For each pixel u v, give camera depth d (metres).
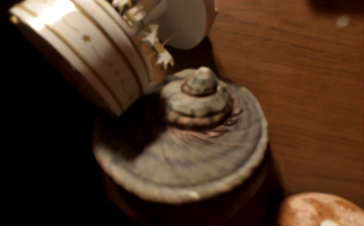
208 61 0.210
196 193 0.117
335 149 0.181
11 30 0.137
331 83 0.178
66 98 0.191
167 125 0.142
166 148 0.133
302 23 0.181
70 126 0.204
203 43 0.210
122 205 0.144
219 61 0.206
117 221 0.268
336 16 0.173
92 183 0.260
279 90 0.191
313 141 0.186
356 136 0.175
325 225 0.148
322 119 0.182
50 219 0.209
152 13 0.160
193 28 0.168
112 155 0.137
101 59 0.107
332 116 0.180
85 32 0.103
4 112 0.145
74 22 0.102
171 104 0.138
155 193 0.116
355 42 0.170
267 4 0.188
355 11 0.169
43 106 0.172
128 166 0.128
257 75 0.196
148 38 0.160
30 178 0.177
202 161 0.128
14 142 0.157
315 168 0.187
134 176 0.125
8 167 0.157
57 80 0.178
